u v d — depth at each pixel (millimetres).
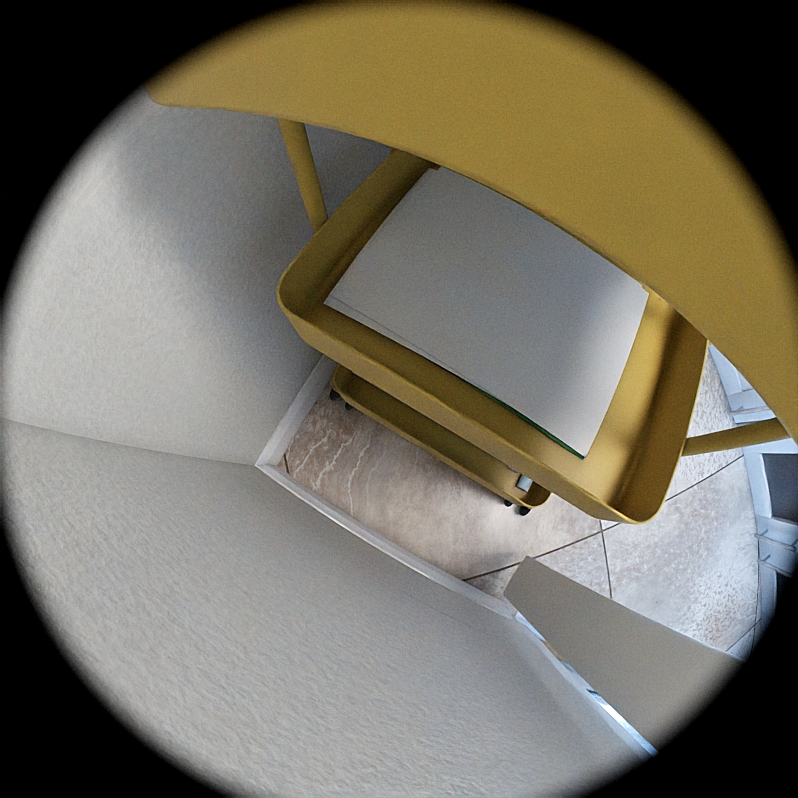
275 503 499
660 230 53
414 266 376
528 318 367
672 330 378
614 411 359
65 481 158
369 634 269
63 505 138
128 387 263
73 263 150
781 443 545
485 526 715
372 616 312
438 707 196
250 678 135
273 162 273
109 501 187
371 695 178
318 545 437
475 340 362
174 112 147
